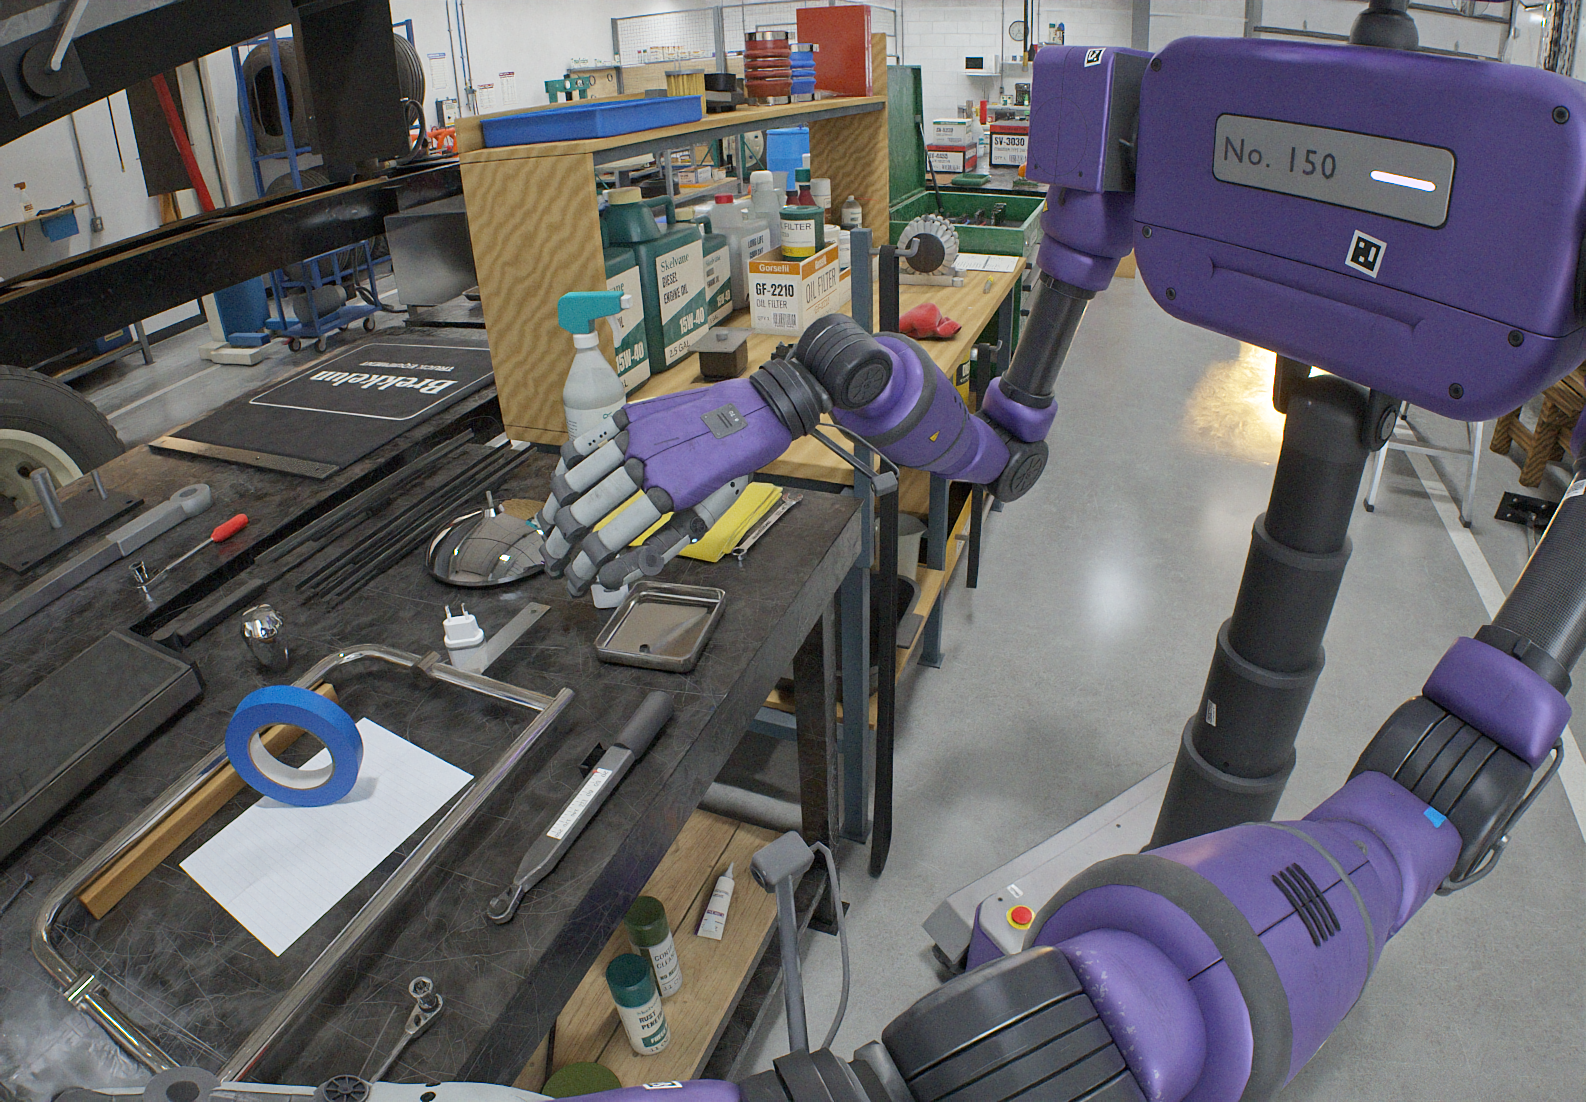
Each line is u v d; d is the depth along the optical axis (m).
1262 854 0.368
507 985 0.564
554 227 1.327
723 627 0.944
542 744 0.789
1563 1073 1.101
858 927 1.603
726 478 0.876
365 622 0.971
